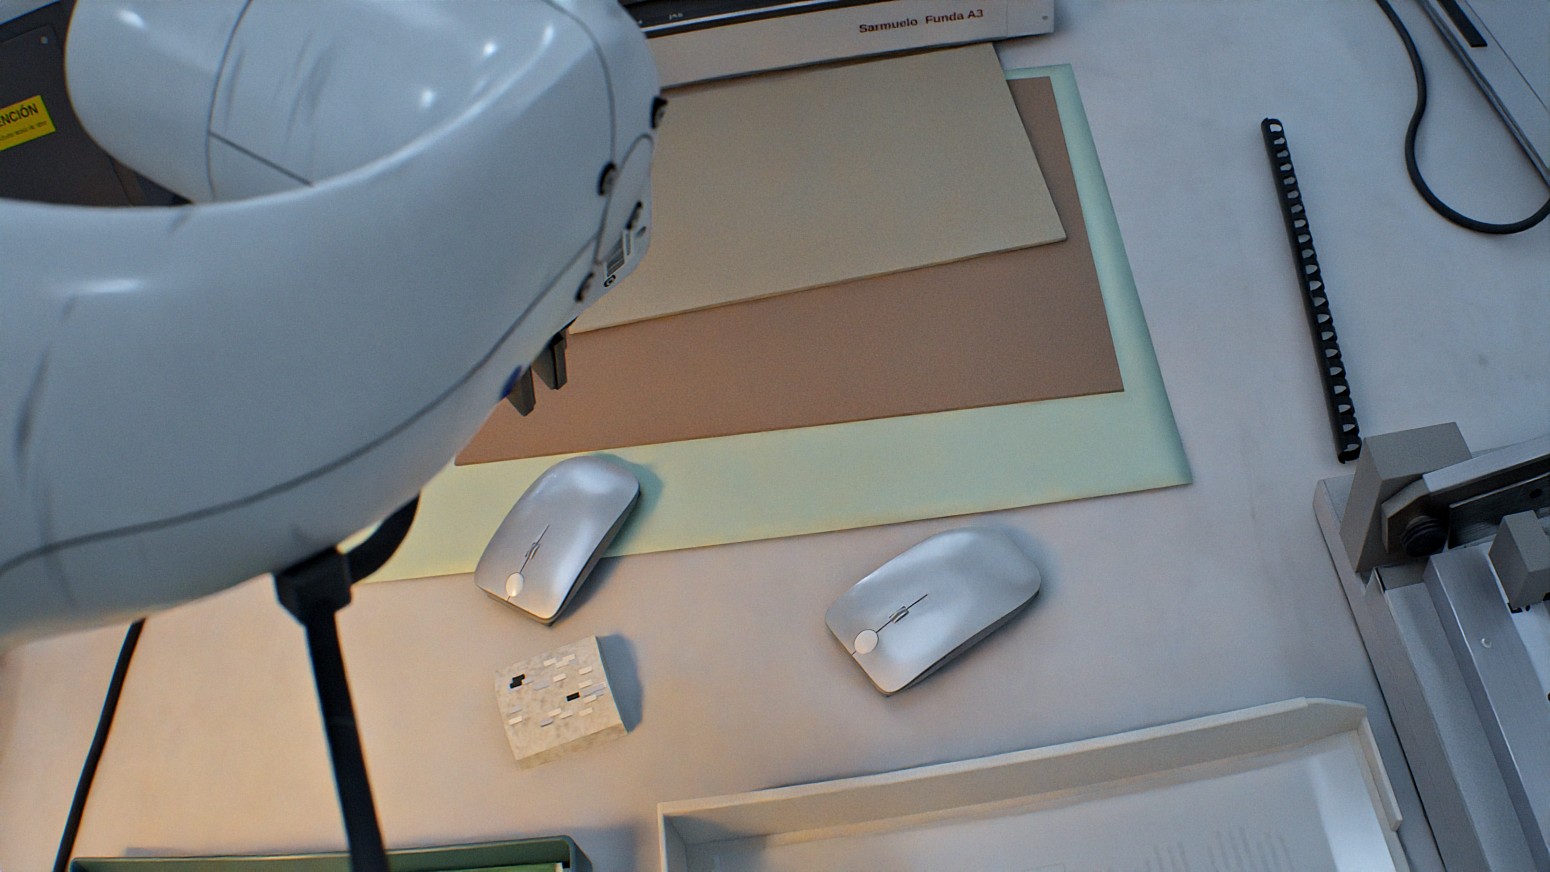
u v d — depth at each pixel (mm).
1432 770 585
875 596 662
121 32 203
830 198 882
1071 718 642
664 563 696
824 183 893
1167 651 668
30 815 551
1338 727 626
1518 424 768
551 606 657
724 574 693
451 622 665
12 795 557
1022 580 675
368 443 180
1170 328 815
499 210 194
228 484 158
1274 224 879
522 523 682
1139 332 812
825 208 876
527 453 740
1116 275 844
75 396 134
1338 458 743
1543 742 547
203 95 207
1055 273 841
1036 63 996
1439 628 607
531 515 685
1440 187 909
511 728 609
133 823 561
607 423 756
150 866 524
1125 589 692
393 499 201
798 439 754
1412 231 877
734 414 762
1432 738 581
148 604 163
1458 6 989
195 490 154
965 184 891
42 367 130
